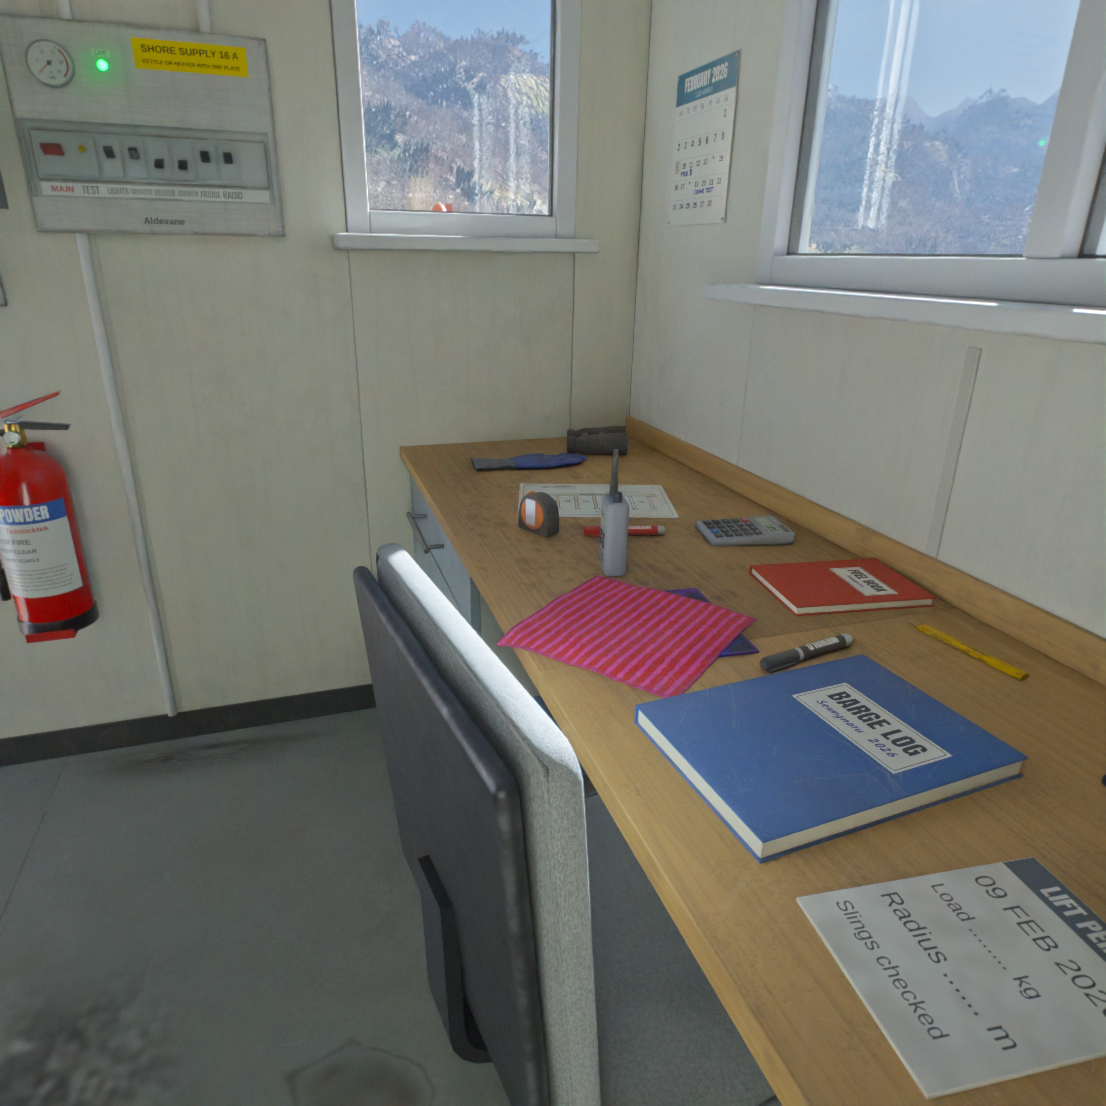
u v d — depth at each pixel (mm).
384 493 1921
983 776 691
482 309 1839
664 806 665
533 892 531
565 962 528
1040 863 604
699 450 1692
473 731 523
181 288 1625
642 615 1006
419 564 1916
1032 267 905
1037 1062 453
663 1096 702
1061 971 512
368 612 755
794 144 1321
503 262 1817
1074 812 666
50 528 1562
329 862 1578
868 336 1182
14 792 1763
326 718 2065
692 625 981
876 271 1143
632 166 1834
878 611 1043
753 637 965
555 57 1716
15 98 1392
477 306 1833
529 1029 557
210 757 1898
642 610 1020
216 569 1855
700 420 1700
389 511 1942
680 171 1665
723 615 1010
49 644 1792
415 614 685
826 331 1273
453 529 1325
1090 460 869
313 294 1710
